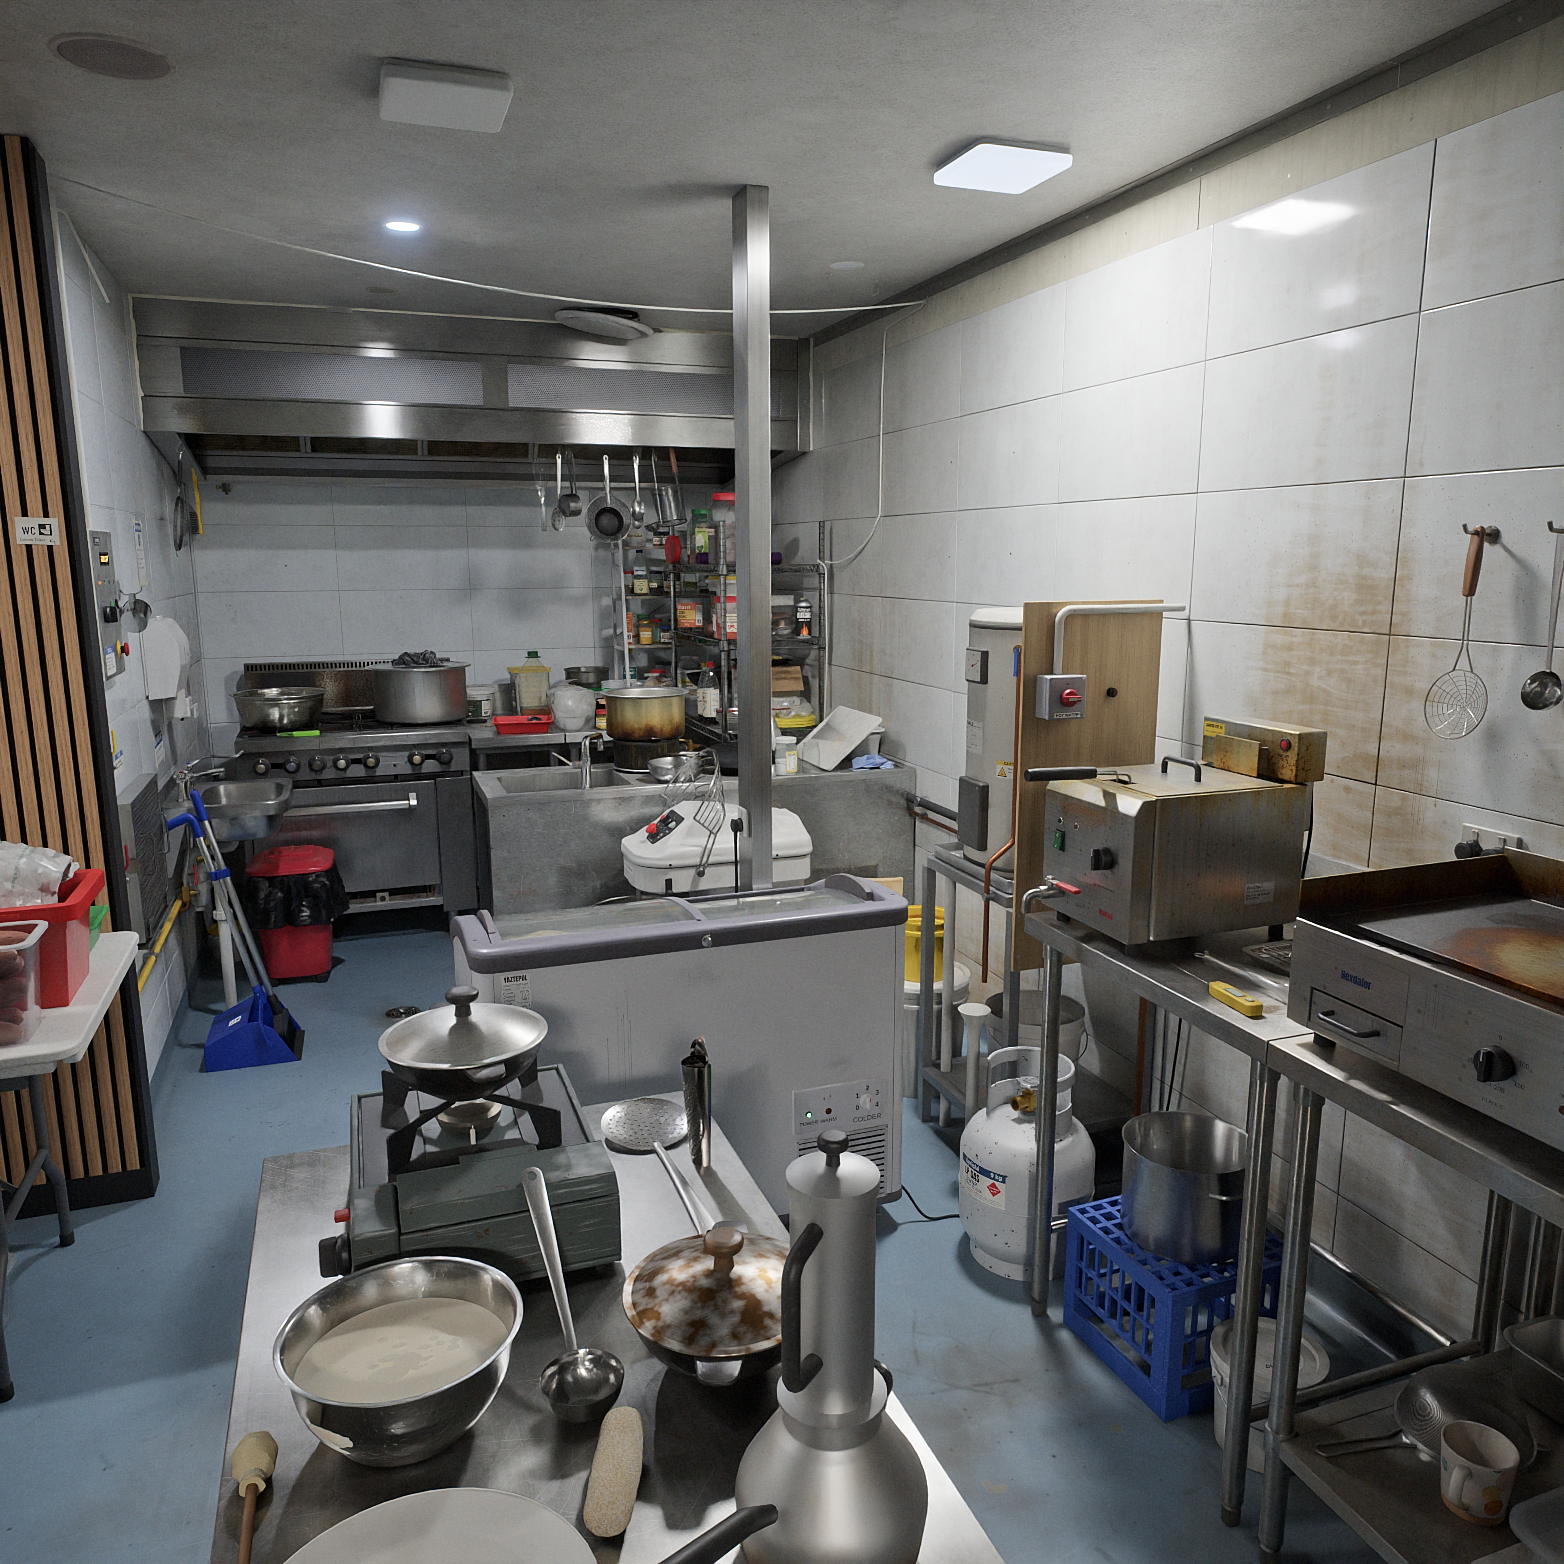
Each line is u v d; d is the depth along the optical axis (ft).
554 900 13.000
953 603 13.116
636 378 15.741
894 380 14.116
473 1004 4.542
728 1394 3.431
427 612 18.818
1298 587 8.351
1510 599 6.835
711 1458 3.188
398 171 9.300
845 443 15.602
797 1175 2.690
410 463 17.894
